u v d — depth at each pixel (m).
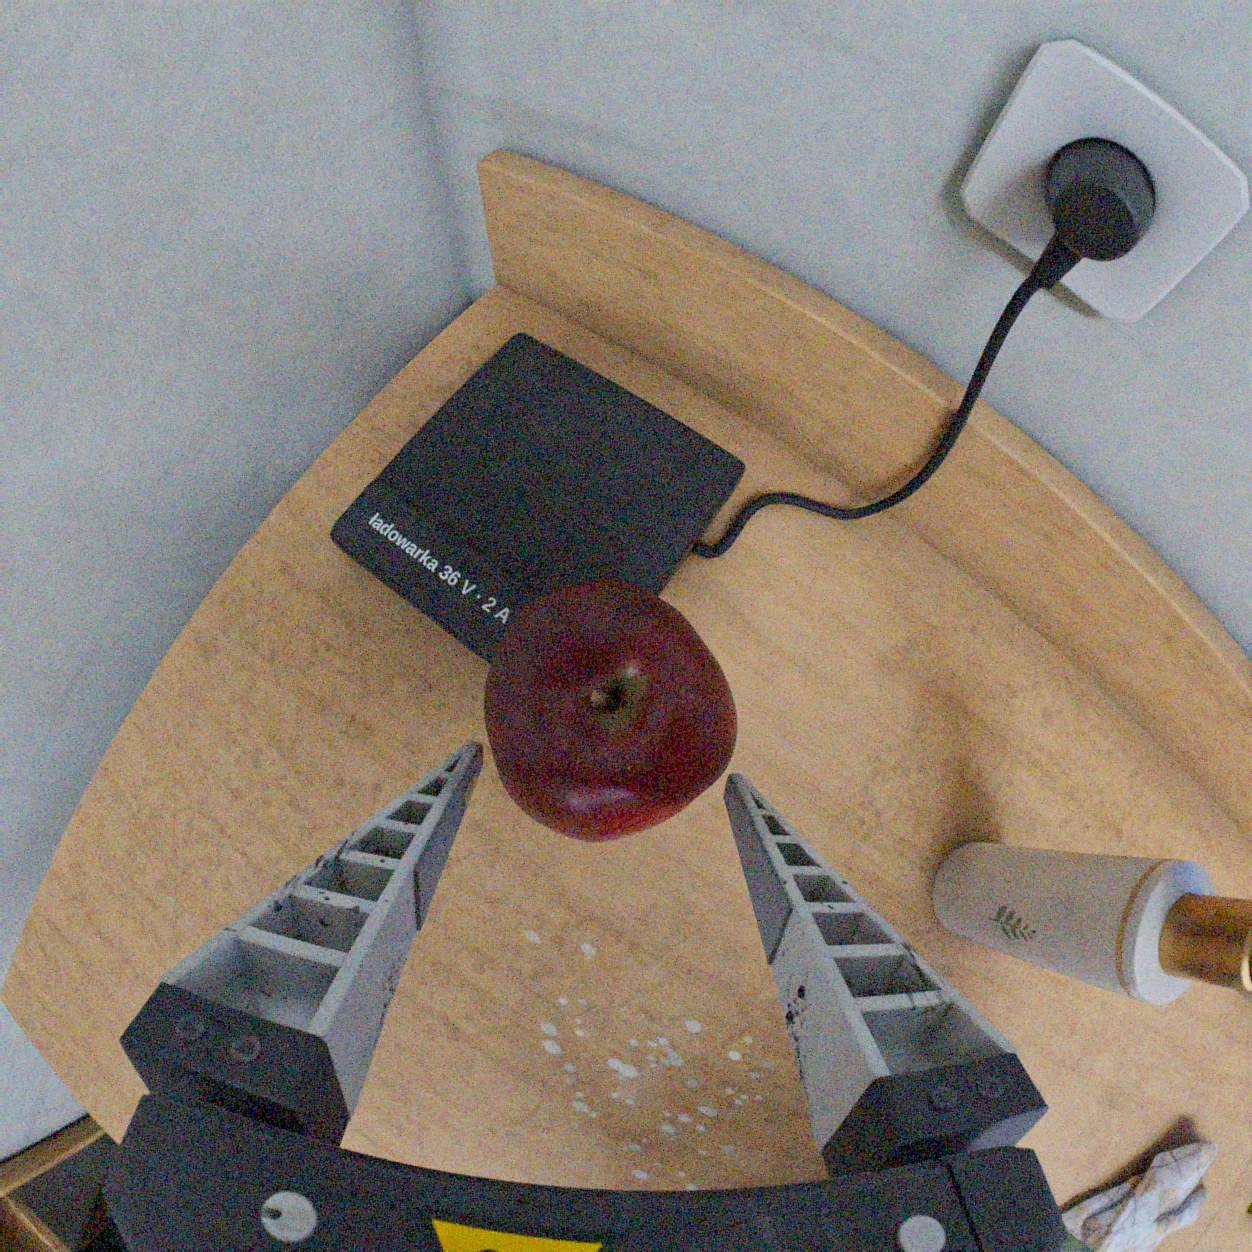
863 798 0.288
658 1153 0.233
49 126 0.097
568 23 0.176
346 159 0.242
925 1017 0.082
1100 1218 0.197
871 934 0.106
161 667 0.277
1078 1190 0.221
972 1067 0.066
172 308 0.214
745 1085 0.246
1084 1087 0.245
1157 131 0.090
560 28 0.180
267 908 0.082
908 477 0.291
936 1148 0.056
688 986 0.259
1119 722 0.308
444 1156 0.225
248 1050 0.054
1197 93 0.073
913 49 0.125
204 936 0.243
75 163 0.119
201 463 0.296
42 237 0.128
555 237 0.286
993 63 0.113
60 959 0.224
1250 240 0.097
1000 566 0.296
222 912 0.248
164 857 0.252
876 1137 0.059
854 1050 0.073
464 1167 0.224
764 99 0.175
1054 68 0.096
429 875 0.115
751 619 0.307
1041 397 0.217
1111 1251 0.171
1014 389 0.225
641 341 0.330
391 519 0.265
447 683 0.289
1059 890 0.187
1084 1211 0.204
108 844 0.248
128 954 0.233
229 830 0.260
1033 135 0.121
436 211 0.330
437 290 0.390
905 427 0.263
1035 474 0.230
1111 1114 0.238
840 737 0.295
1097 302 0.155
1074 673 0.314
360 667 0.287
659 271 0.270
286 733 0.276
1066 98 0.102
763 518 0.322
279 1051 0.056
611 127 0.224
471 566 0.262
